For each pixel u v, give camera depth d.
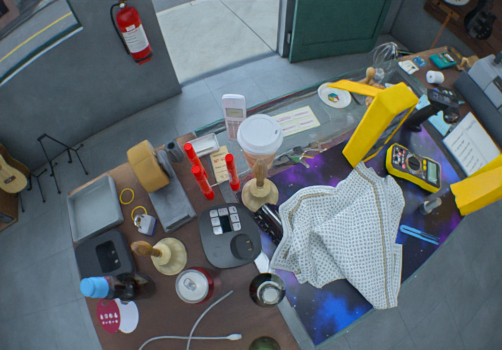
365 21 1.797
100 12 1.030
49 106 1.311
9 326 0.967
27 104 1.168
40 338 0.986
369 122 0.406
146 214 0.499
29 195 1.542
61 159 1.699
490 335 0.832
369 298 0.378
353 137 0.476
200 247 0.466
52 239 1.369
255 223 0.465
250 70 2.047
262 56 2.141
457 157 0.526
